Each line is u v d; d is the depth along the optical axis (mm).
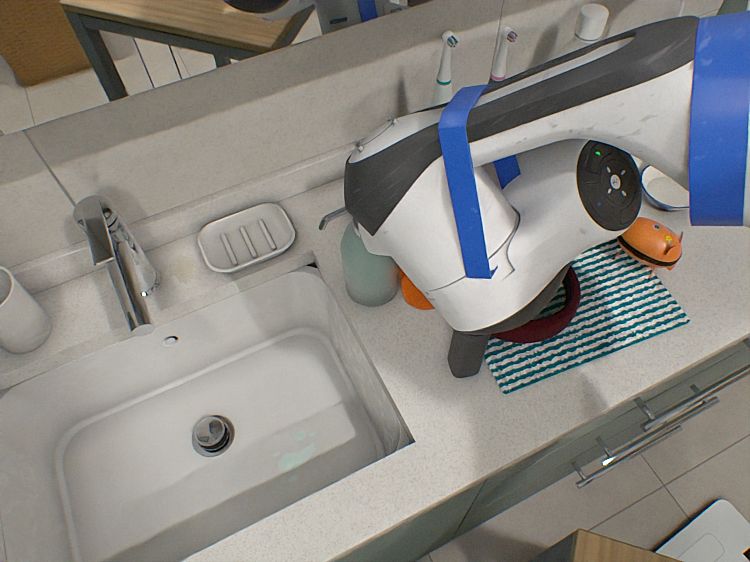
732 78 272
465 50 812
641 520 1416
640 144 305
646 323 734
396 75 789
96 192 712
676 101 285
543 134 334
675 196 843
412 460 650
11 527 663
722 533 1370
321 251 805
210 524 773
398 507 624
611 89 301
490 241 411
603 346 718
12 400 745
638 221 736
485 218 409
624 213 411
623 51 300
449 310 441
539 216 413
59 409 808
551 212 408
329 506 626
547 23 844
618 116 304
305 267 828
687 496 1444
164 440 834
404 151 383
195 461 817
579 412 677
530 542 1393
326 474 805
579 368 707
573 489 1457
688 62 283
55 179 673
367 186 398
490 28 802
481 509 989
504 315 427
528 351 716
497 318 429
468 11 761
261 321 874
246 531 613
